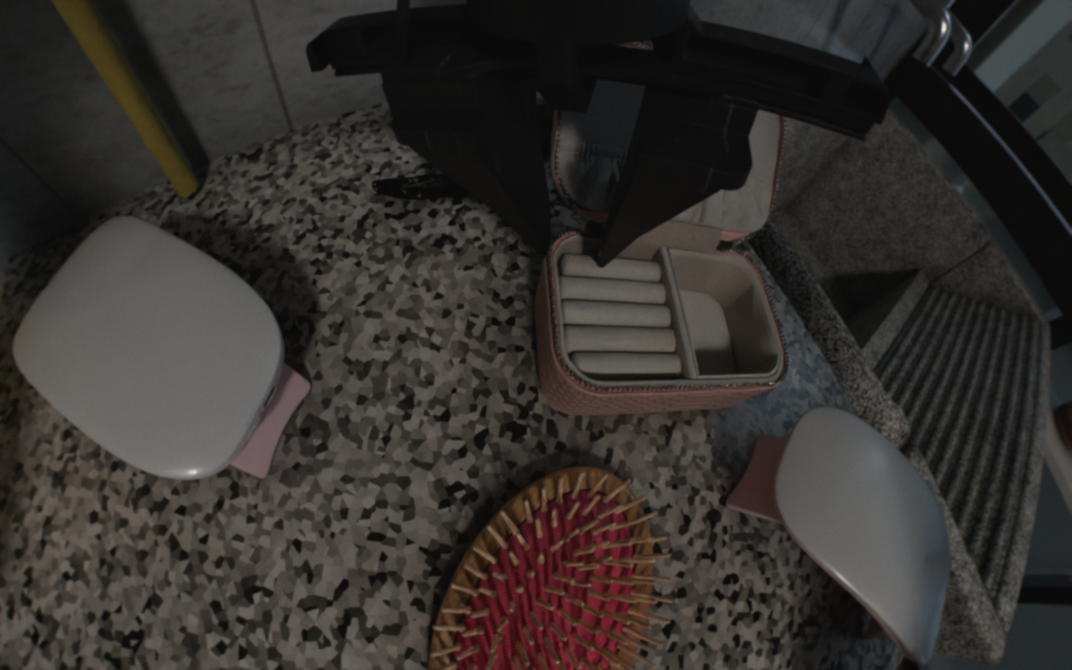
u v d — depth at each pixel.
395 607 0.124
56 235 0.143
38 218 0.131
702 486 0.168
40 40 0.086
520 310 0.185
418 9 0.093
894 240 0.698
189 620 0.102
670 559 0.151
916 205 0.627
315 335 0.159
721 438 0.179
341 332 0.163
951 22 0.322
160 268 0.101
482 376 0.168
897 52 0.530
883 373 0.478
